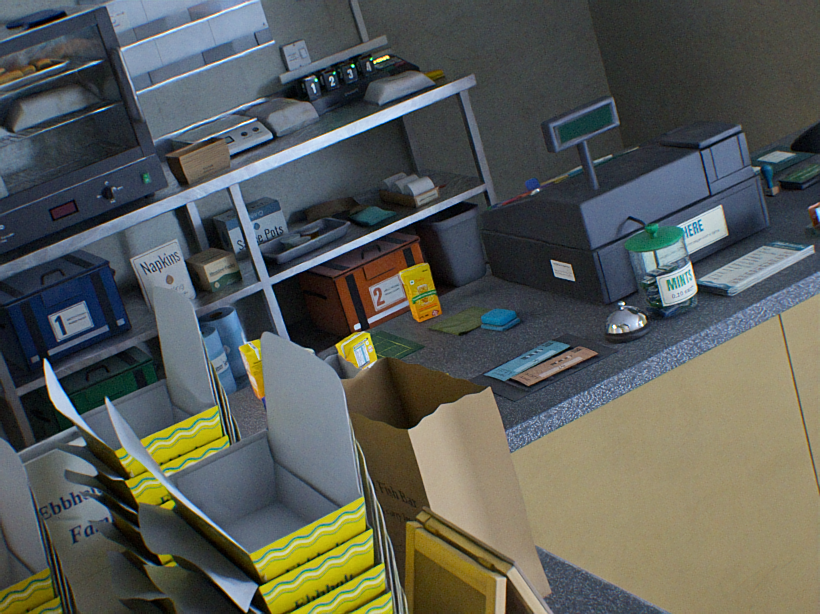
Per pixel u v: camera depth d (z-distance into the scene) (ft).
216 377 5.994
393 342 10.669
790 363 9.880
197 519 5.317
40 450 6.721
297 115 17.670
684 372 9.503
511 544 7.034
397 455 6.801
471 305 10.948
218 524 5.586
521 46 20.088
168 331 6.338
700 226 10.416
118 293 16.674
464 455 6.873
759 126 18.518
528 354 9.745
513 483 6.957
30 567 5.972
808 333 9.903
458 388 7.069
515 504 6.984
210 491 5.567
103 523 6.454
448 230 18.328
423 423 6.710
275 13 18.512
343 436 5.090
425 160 19.710
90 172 16.106
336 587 5.121
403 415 7.630
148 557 6.193
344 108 18.002
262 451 5.629
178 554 5.104
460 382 7.026
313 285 18.260
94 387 16.678
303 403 5.313
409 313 11.159
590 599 6.985
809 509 10.133
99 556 6.747
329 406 5.135
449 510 6.821
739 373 9.698
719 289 9.819
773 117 18.244
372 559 5.159
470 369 9.869
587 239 10.079
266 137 17.419
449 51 19.630
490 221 11.065
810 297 9.739
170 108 18.107
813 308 9.890
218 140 16.869
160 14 17.844
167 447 5.885
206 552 5.162
